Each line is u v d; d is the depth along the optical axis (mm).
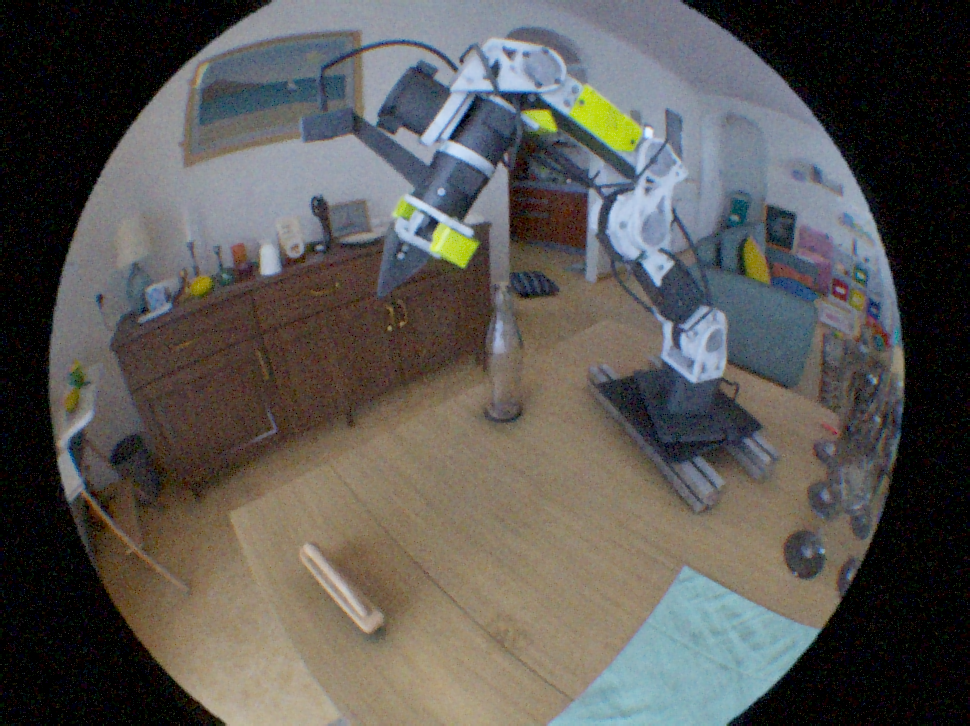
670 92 3491
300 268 1346
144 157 965
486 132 293
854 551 285
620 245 378
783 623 263
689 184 4556
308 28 1171
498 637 332
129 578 923
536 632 334
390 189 1933
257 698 698
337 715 718
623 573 384
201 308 1131
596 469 530
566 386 715
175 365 1128
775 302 1716
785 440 533
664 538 417
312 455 1681
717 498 438
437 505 489
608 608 348
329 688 272
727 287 1920
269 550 417
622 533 432
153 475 1364
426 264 1747
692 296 429
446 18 1600
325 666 294
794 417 582
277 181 1515
